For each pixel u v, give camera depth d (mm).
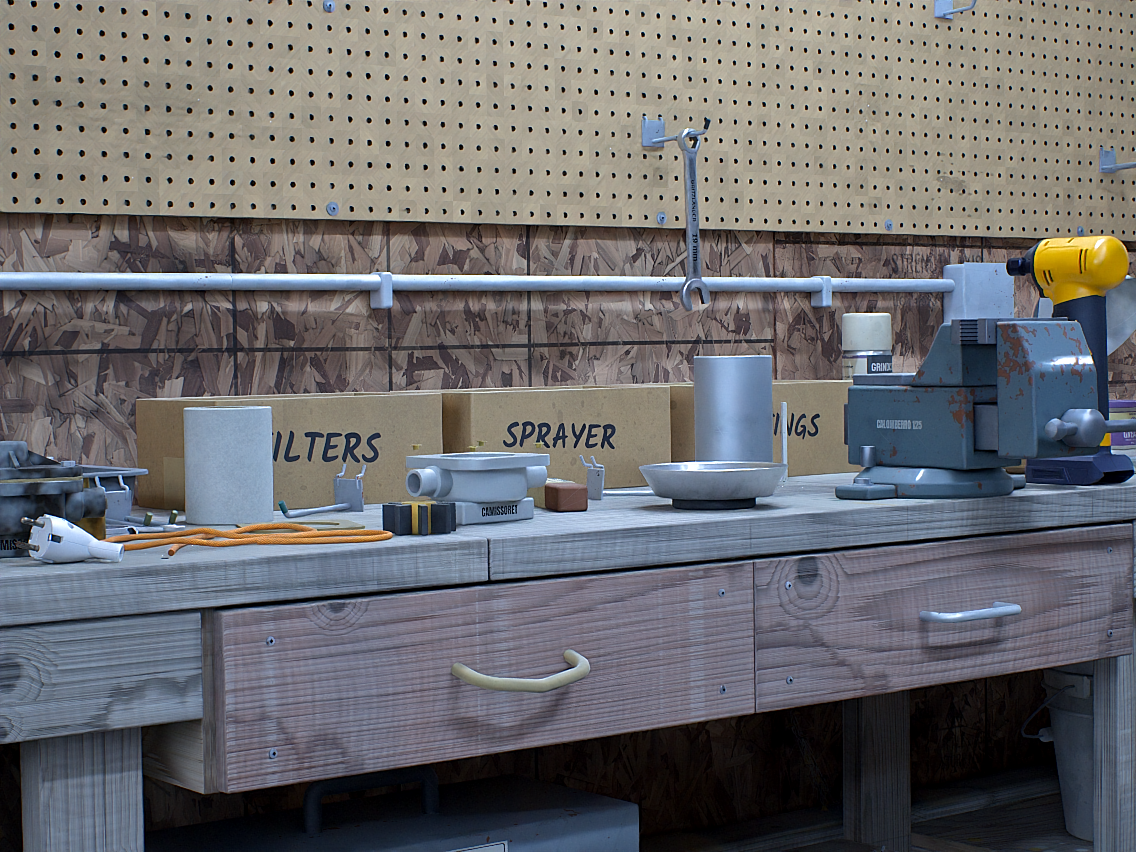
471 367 2635
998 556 2289
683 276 2834
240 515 2080
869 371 2865
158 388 2385
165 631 1716
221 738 1748
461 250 2623
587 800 2148
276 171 2438
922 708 3120
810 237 2968
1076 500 2367
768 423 2354
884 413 2342
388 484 2335
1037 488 2405
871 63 2996
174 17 2357
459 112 2585
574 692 1953
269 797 2479
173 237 2392
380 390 2558
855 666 2165
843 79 2965
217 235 2424
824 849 2788
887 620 2191
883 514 2187
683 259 2833
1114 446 3203
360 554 1817
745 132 2859
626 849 2117
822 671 2138
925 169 3068
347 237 2526
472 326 2635
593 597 1964
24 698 1646
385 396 2330
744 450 2336
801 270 2959
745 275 2899
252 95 2417
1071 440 2180
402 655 1842
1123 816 2497
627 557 1989
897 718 2854
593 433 2498
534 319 2691
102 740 1727
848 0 2968
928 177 3069
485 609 1893
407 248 2576
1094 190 3287
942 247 3125
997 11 3149
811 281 2935
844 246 3007
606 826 2102
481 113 2605
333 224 2514
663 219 2775
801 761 2979
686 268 2837
